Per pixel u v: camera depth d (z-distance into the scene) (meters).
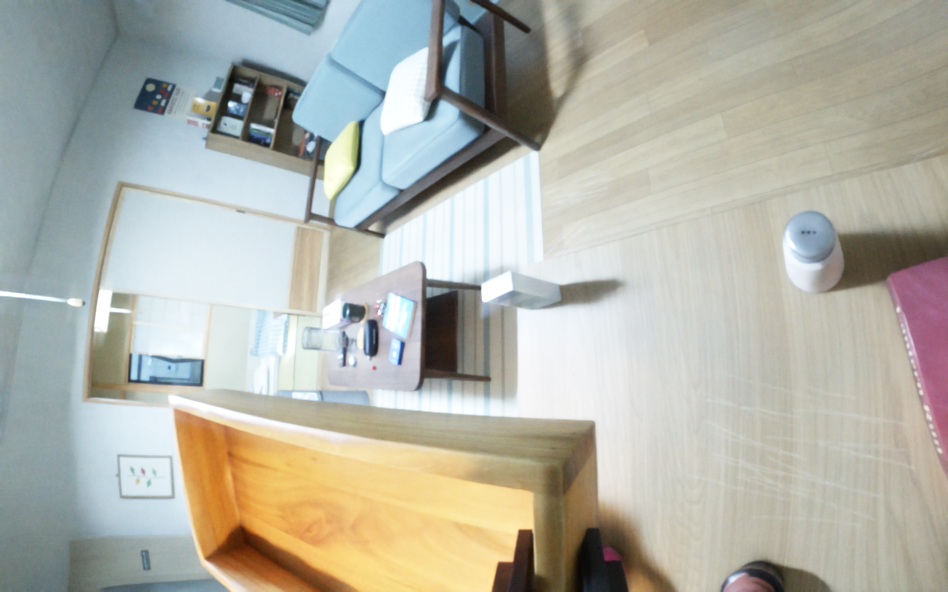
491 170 1.807
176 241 2.649
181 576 2.135
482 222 1.803
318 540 0.221
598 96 1.358
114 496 2.035
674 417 0.390
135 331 4.274
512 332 1.566
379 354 1.571
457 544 0.168
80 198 2.101
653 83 1.178
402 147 1.670
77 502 1.837
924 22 0.576
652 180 1.164
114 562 1.831
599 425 0.460
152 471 2.268
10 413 1.658
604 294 0.479
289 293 3.244
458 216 1.961
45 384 1.830
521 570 0.107
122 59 2.278
